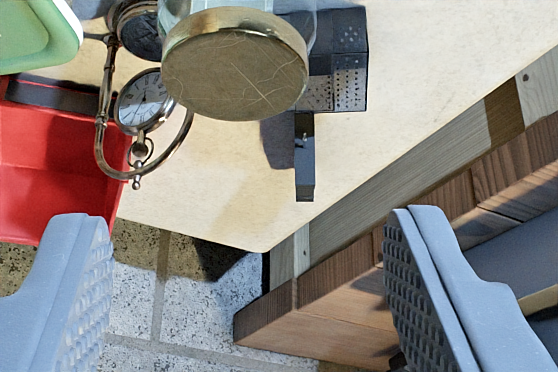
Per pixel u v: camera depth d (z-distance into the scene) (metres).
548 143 0.618
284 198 0.723
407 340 0.150
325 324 0.946
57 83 0.567
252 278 1.088
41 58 0.431
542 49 0.533
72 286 0.133
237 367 1.011
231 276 1.070
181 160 0.663
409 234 0.150
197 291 1.030
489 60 0.543
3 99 0.536
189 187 0.704
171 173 0.682
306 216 0.755
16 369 0.112
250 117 0.382
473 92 0.576
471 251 0.740
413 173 0.864
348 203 0.968
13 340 0.118
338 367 1.101
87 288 0.142
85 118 0.549
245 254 1.100
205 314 1.021
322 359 1.075
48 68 0.552
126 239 1.005
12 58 0.435
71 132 0.616
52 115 0.595
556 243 0.652
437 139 0.842
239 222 0.767
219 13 0.330
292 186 0.702
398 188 0.882
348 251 0.843
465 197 0.693
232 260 1.083
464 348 0.119
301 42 0.347
